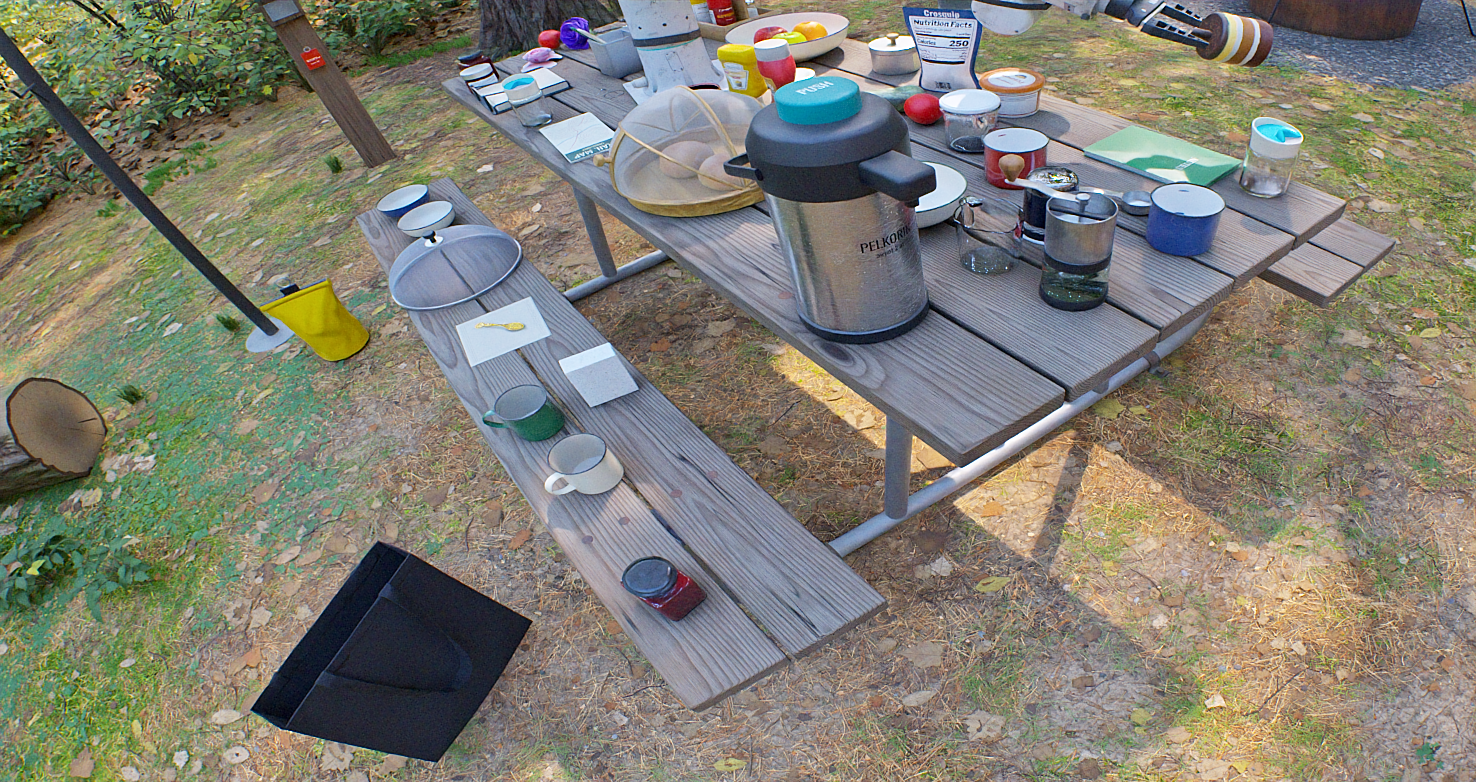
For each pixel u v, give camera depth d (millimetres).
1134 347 801
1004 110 1204
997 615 1300
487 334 1433
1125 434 1560
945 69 1259
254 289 2525
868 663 1265
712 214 1100
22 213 3684
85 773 1153
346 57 4817
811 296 814
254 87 4085
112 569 1596
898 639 1293
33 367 2425
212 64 4591
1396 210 1996
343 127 2959
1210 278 864
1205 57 956
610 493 1109
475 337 1432
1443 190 2048
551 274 2271
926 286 917
